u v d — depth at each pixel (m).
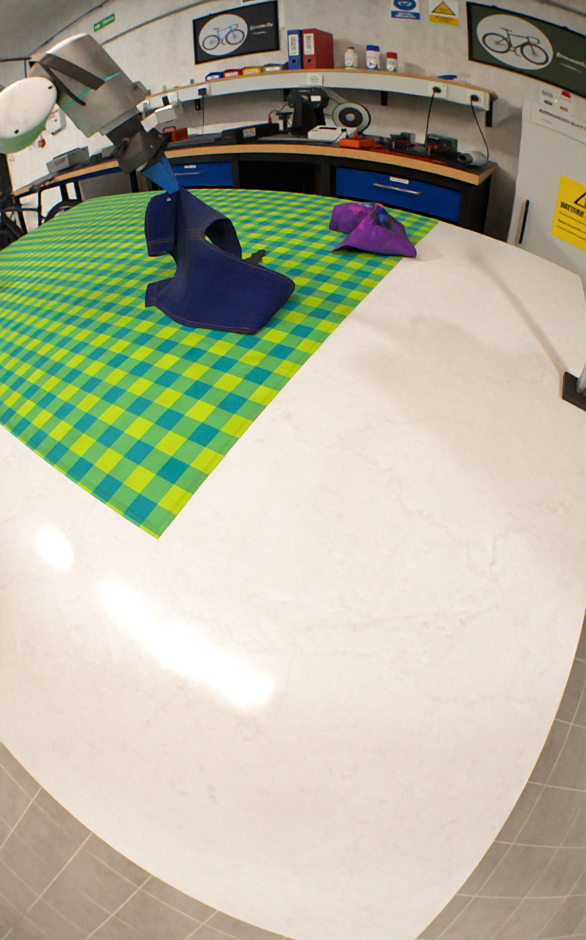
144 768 0.251
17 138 0.268
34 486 0.422
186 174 1.553
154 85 1.692
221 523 0.391
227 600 0.346
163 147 1.625
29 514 0.399
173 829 0.217
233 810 0.233
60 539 0.381
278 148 1.266
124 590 0.350
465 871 0.175
